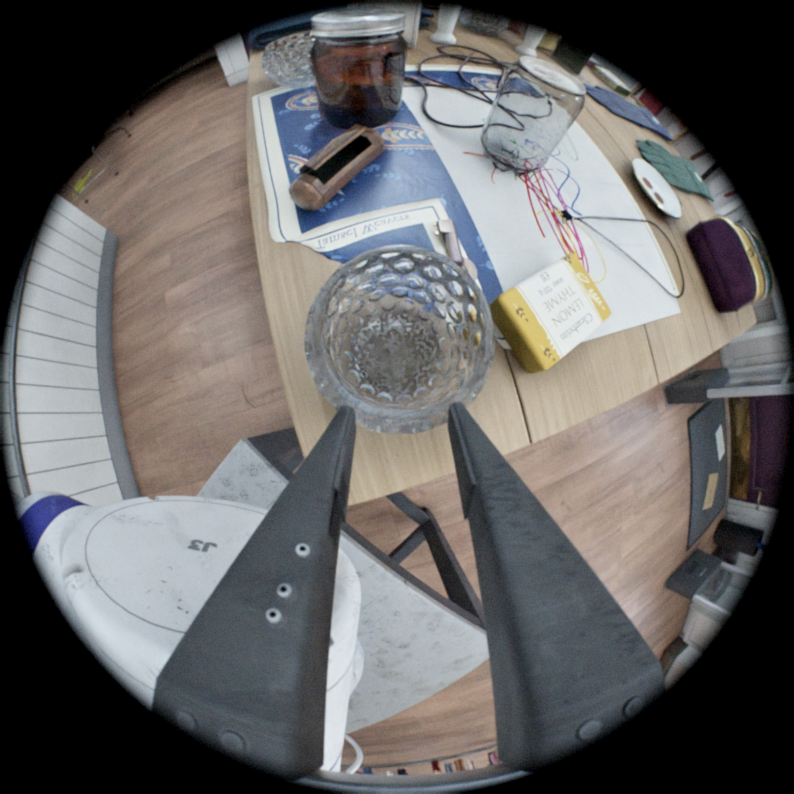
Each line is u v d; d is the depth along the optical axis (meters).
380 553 0.355
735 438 1.073
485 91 0.217
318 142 0.205
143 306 0.927
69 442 0.578
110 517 0.098
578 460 1.023
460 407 0.104
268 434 0.395
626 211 0.225
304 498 0.069
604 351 0.215
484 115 0.217
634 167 0.214
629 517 1.039
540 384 0.210
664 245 0.229
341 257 0.203
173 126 0.941
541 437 0.209
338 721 0.087
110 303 0.899
